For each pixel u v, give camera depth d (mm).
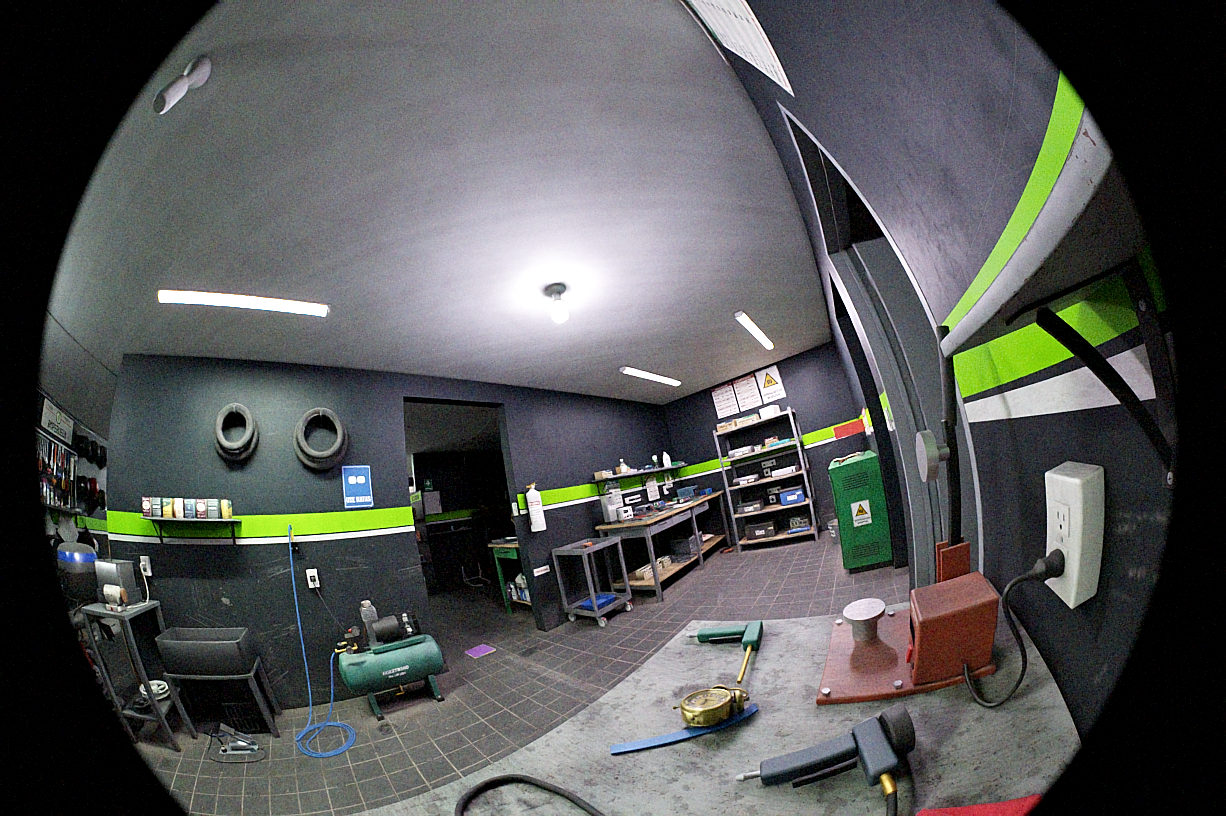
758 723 271
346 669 1131
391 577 1853
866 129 265
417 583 1983
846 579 2053
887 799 67
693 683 412
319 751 633
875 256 1084
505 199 1128
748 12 238
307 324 1374
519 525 2882
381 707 1240
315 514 1573
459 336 2095
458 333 2055
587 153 988
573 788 217
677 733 293
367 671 1207
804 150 688
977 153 89
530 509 2842
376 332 1732
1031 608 114
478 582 5112
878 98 177
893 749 111
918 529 985
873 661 274
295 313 1243
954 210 183
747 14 247
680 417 5178
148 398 609
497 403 3038
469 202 1086
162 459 687
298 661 1094
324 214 820
